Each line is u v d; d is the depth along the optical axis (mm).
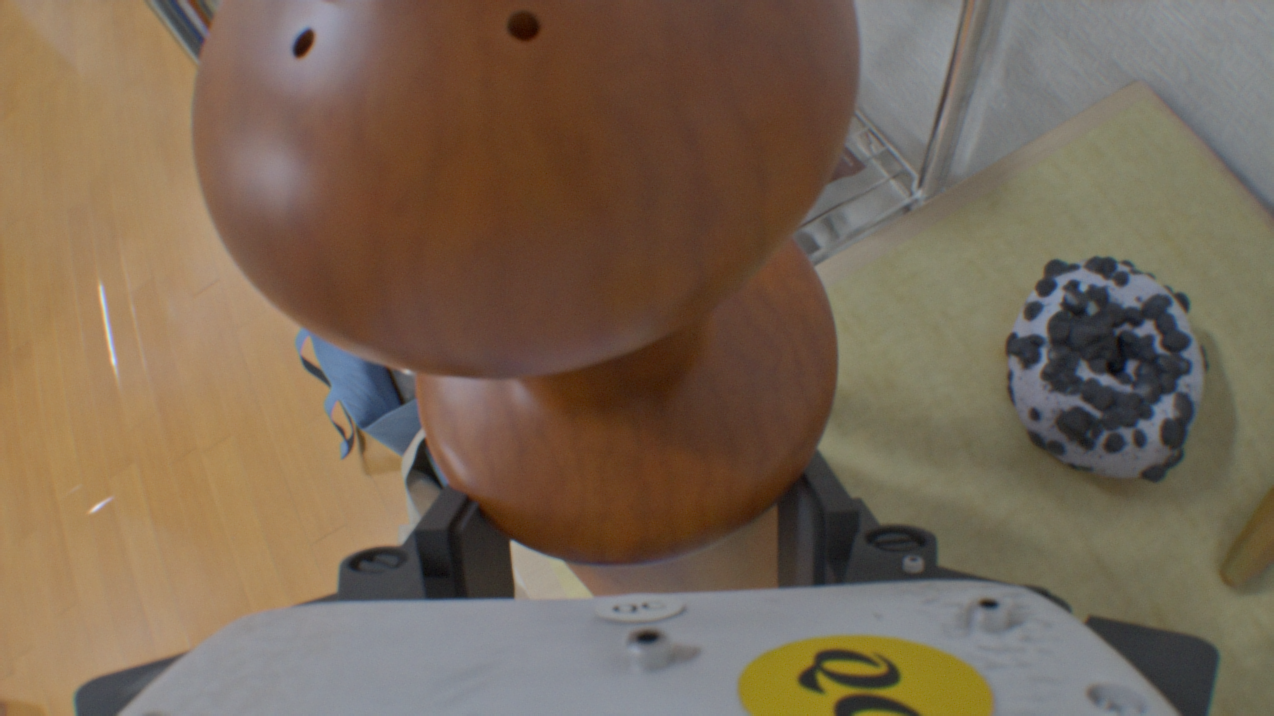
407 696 63
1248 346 273
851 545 120
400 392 1390
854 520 119
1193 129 328
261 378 1443
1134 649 88
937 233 310
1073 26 368
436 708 61
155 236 1631
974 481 271
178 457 1404
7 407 1520
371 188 56
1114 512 258
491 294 59
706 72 57
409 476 1100
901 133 598
